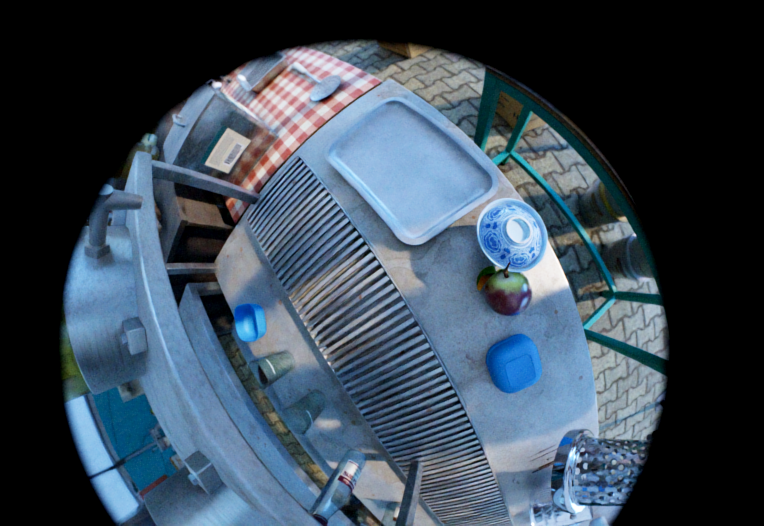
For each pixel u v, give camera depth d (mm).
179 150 222
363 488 542
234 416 551
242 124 270
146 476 1304
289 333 469
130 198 83
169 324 132
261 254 440
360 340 376
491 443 362
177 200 340
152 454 1503
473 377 345
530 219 183
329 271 387
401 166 280
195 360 143
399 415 419
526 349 261
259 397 1840
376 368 385
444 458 381
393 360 364
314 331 407
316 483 1954
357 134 280
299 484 529
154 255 131
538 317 273
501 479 373
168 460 1662
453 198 270
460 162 243
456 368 353
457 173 252
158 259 135
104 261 96
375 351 371
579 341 248
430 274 326
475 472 366
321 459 997
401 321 364
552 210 656
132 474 1157
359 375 427
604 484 88
